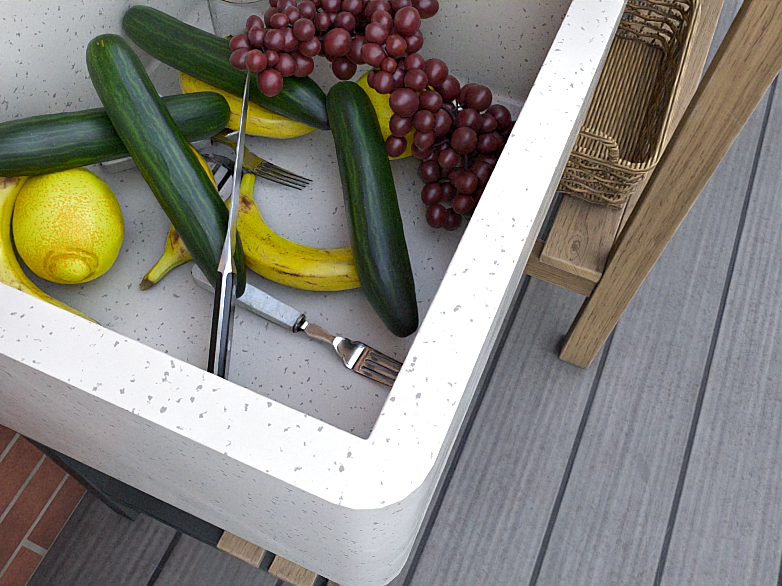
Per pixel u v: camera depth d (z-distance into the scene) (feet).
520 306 3.717
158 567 3.045
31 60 1.715
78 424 1.245
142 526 3.124
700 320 3.710
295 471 0.948
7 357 1.028
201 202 1.650
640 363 3.580
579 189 3.022
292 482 0.942
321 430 0.977
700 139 2.180
